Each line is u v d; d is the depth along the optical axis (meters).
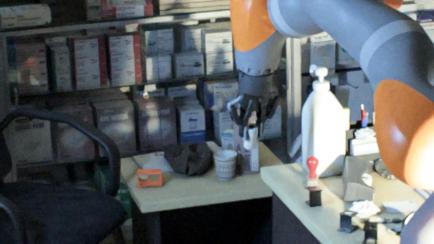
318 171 3.104
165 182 3.903
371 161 3.125
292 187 3.058
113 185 3.836
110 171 3.823
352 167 3.006
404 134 2.127
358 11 2.347
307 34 2.635
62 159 4.394
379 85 2.250
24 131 4.331
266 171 3.167
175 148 4.062
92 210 3.675
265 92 2.899
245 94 2.912
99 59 4.333
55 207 3.677
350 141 3.126
